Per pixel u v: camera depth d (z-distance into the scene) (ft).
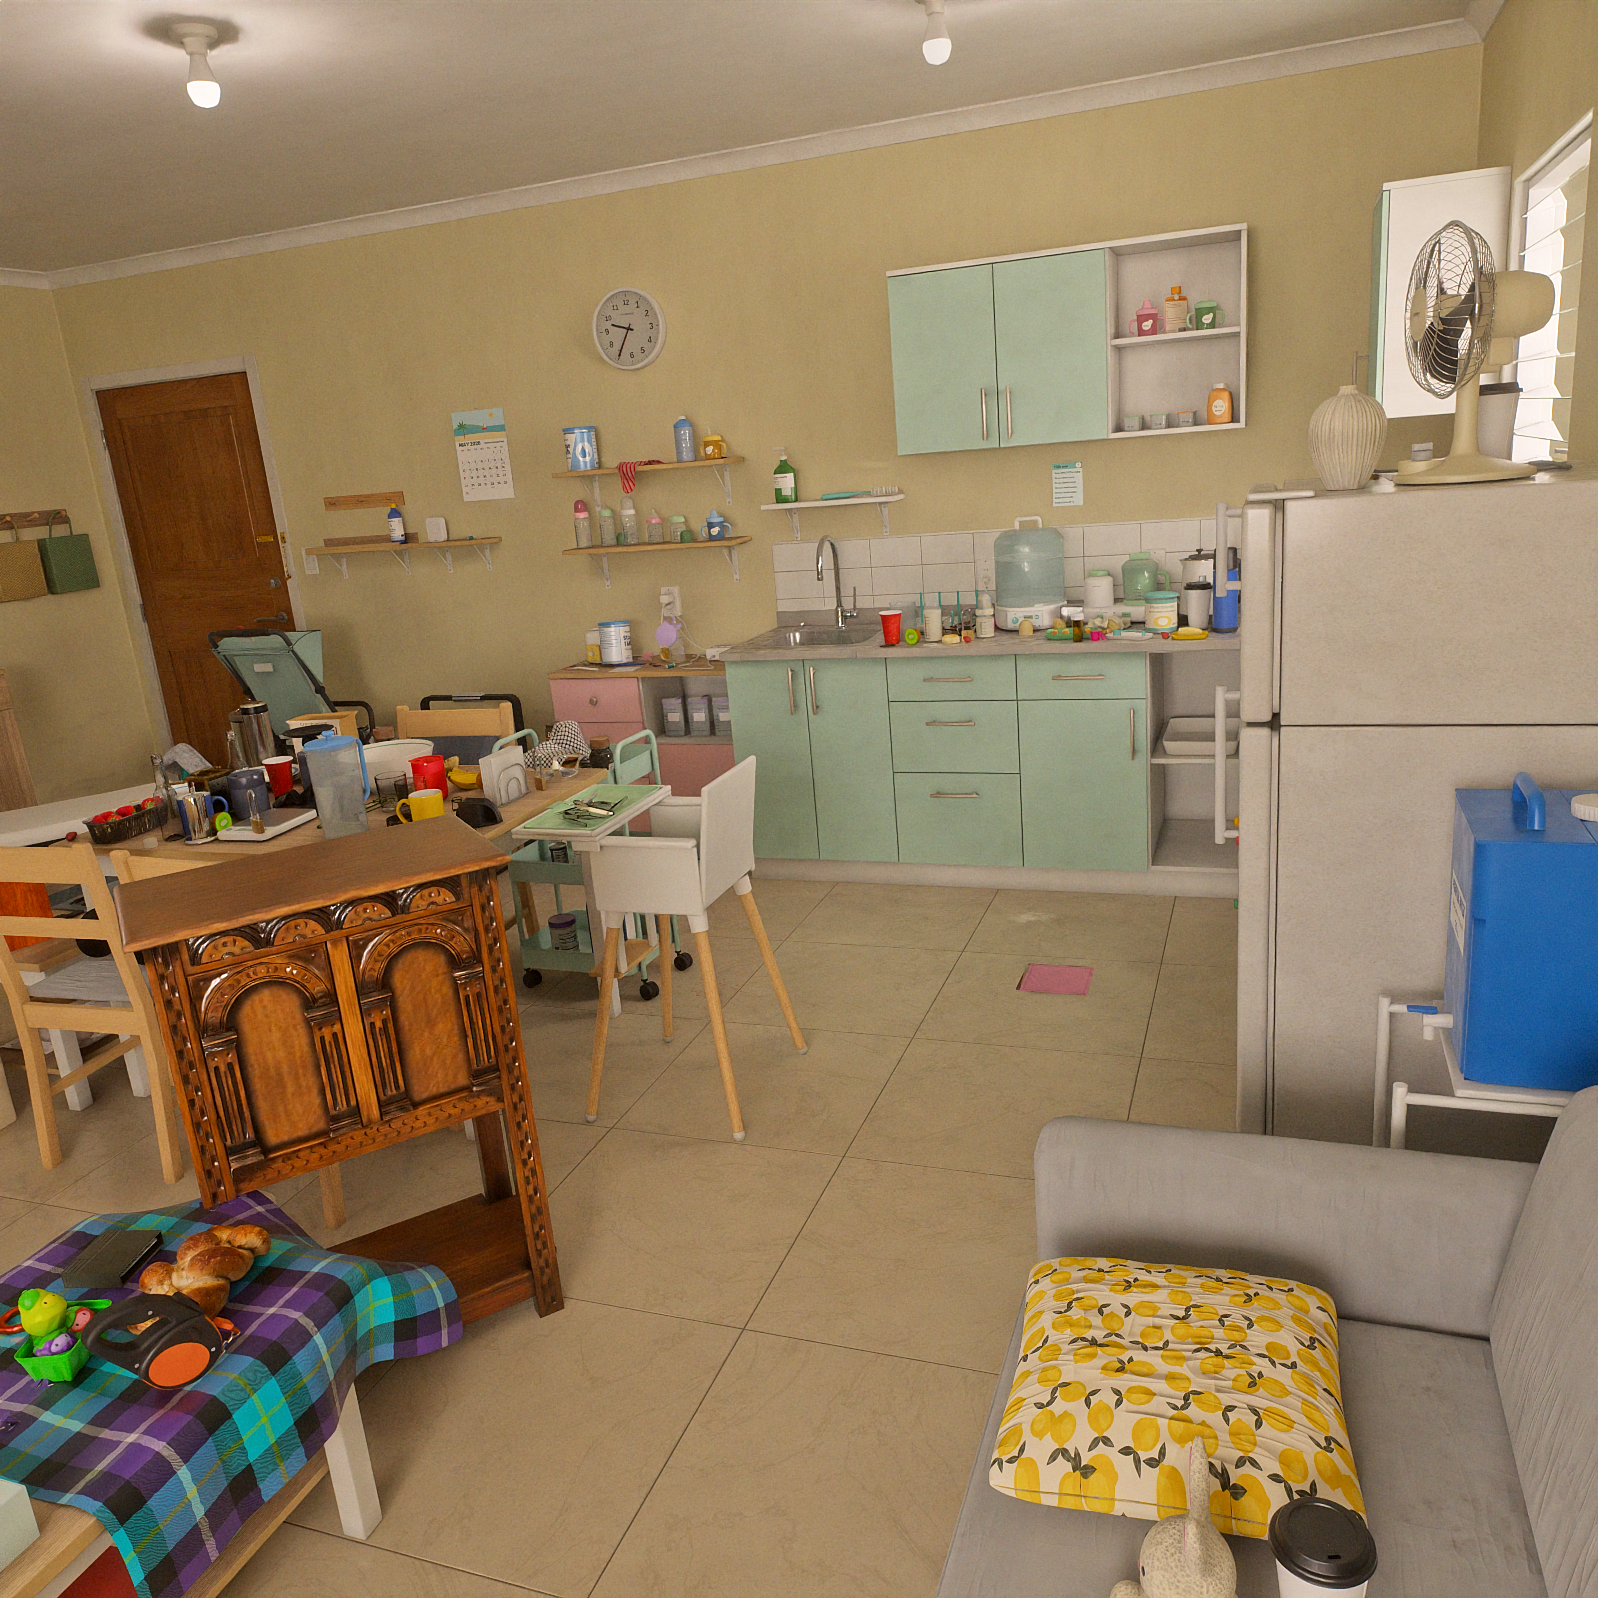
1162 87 13.258
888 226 14.649
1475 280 6.216
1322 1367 4.635
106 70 10.262
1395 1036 7.187
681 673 15.725
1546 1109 5.705
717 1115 10.220
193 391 18.662
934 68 12.265
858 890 15.029
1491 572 6.371
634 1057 11.334
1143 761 13.532
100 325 18.895
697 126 13.660
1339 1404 4.540
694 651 17.036
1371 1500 4.478
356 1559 6.307
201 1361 5.462
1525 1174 5.279
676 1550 6.197
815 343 15.318
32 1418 5.330
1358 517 6.507
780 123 13.843
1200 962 12.257
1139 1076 10.248
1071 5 10.758
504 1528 6.414
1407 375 11.297
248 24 9.527
